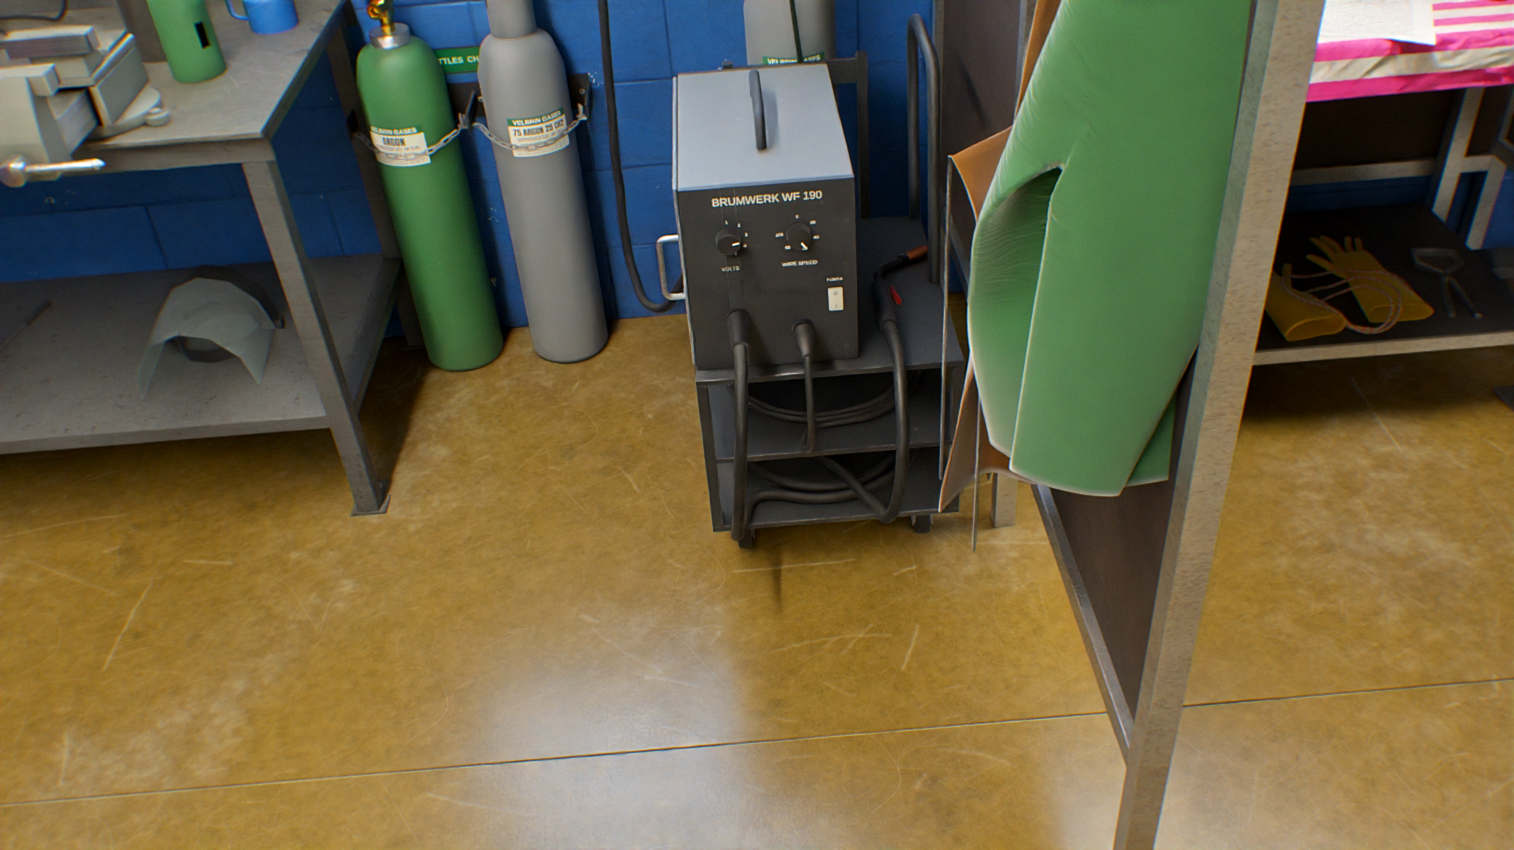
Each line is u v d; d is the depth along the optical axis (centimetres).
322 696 224.5
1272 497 251.5
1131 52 116.6
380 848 198.9
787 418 231.8
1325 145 294.0
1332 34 214.9
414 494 267.4
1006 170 126.8
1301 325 262.6
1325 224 295.1
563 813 202.2
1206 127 118.2
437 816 203.1
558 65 264.5
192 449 284.4
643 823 199.8
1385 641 220.6
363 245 301.1
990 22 222.0
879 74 283.1
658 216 300.9
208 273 265.0
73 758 216.6
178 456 282.6
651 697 220.0
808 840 195.7
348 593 244.8
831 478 243.7
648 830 198.8
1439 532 241.0
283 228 223.6
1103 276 128.6
